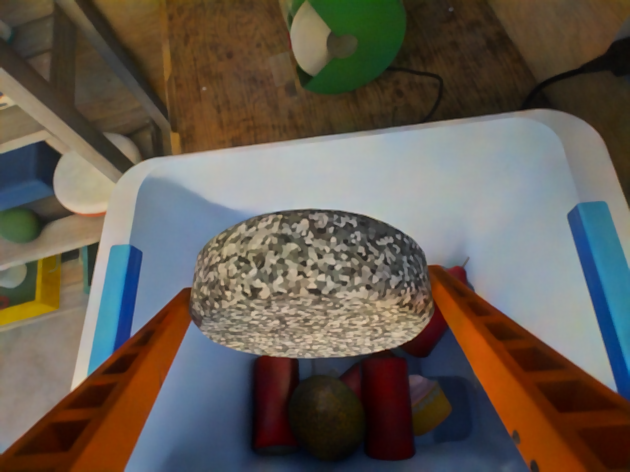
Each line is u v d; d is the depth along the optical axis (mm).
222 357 392
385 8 546
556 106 630
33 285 1612
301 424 366
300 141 277
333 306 102
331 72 626
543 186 267
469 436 480
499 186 319
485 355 86
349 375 468
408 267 104
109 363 92
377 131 268
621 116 505
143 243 287
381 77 713
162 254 309
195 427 330
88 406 84
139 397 88
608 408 66
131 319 262
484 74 675
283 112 724
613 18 475
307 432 361
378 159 292
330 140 272
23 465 65
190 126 753
